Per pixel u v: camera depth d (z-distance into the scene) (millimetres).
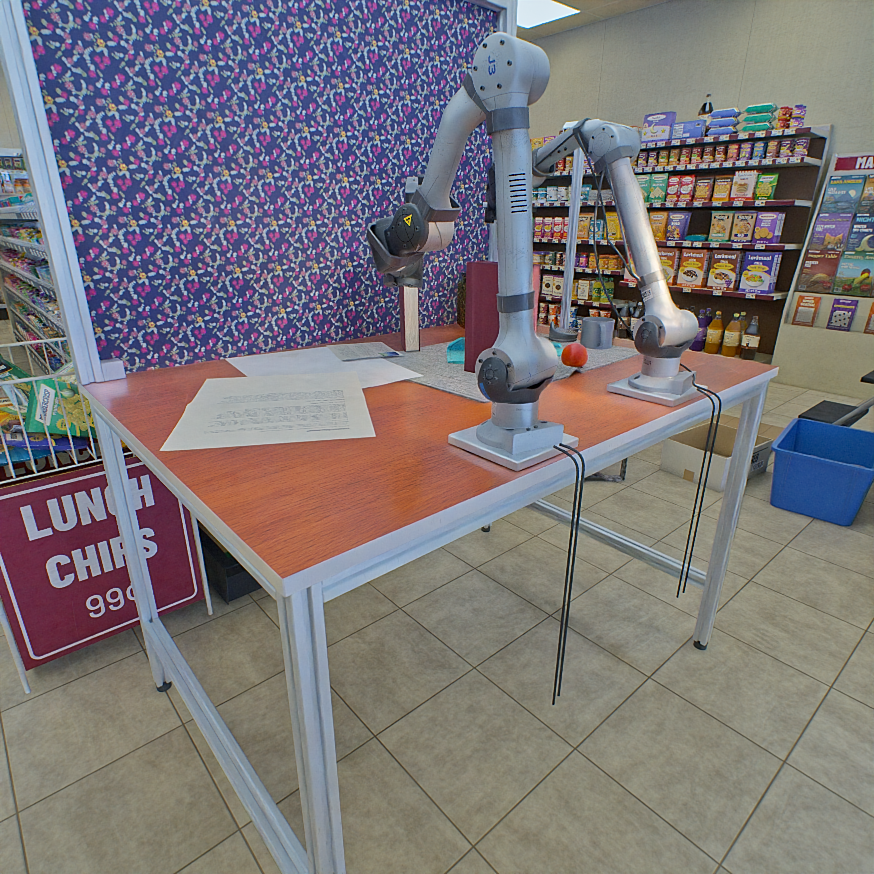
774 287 4004
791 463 2191
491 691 1392
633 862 1022
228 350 1301
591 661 1488
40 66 951
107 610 1456
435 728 1290
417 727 1292
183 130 1117
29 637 1351
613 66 4745
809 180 3854
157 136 1091
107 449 1146
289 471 720
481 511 690
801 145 3592
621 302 4957
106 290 1105
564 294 1579
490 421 795
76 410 1297
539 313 5482
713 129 3952
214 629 1597
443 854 1034
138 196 1097
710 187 4065
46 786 1154
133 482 1410
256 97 1190
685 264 4315
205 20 1090
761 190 3818
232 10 1116
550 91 5241
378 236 832
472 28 1498
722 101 4195
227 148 1180
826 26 3646
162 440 819
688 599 1734
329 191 1357
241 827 1078
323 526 592
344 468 730
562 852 1038
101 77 1009
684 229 4282
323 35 1246
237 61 1147
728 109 3854
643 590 1775
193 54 1093
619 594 1755
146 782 1163
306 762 614
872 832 1074
